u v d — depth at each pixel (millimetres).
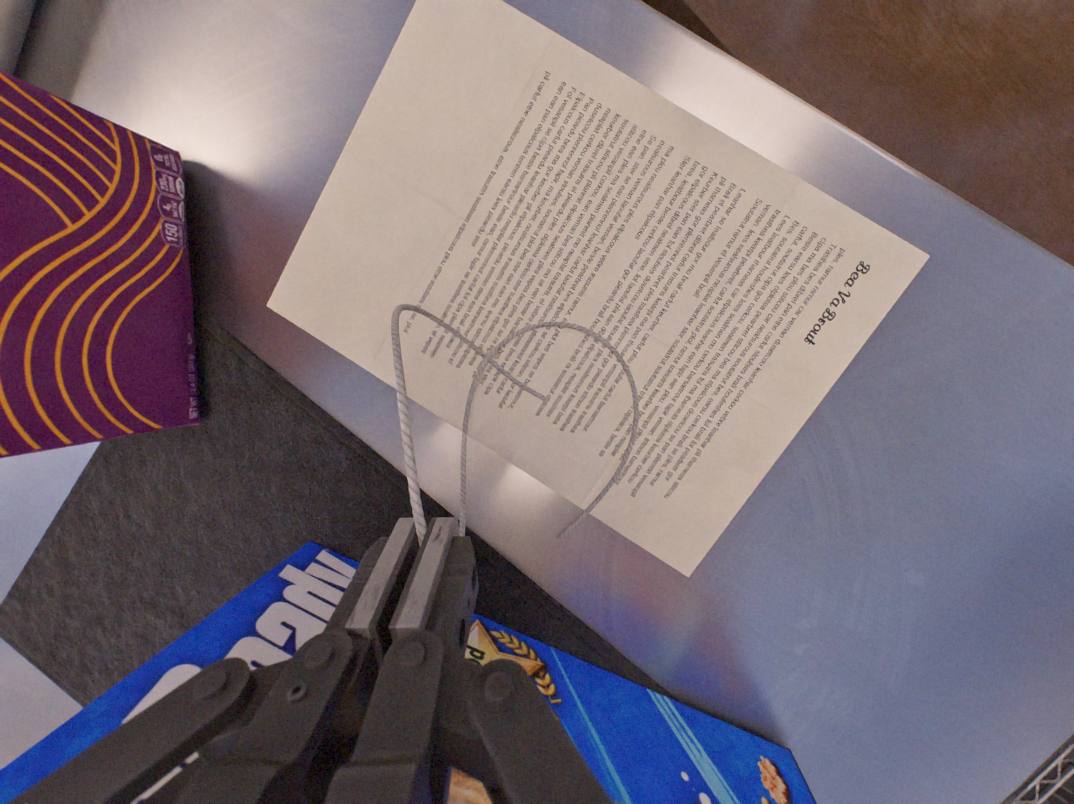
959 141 578
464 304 238
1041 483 215
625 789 184
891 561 227
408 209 235
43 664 295
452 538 120
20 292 175
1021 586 221
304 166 240
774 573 235
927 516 222
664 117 215
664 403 231
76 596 286
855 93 586
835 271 214
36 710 306
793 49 589
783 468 228
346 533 258
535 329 235
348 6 227
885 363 217
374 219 238
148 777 69
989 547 221
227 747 78
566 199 225
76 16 245
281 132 239
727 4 592
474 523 252
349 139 235
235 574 270
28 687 304
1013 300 207
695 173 217
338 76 232
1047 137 566
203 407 259
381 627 94
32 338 178
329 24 230
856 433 222
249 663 177
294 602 213
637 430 234
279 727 73
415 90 228
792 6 583
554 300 232
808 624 236
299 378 254
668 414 232
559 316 232
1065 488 214
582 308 231
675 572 241
